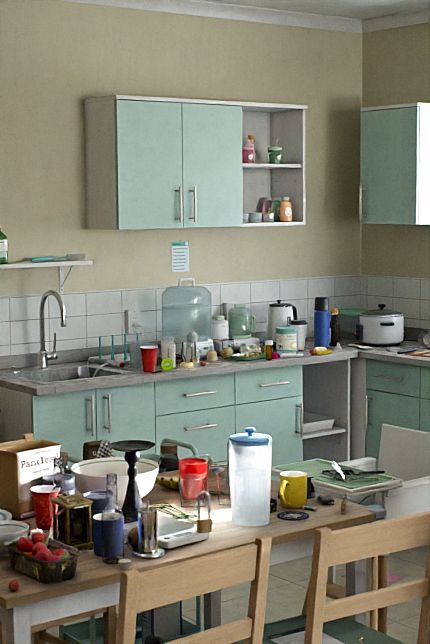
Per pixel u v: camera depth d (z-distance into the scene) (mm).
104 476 3592
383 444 4129
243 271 6146
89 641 4170
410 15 6183
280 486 3384
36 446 3453
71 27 5423
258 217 6170
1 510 3301
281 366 5611
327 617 2837
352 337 6349
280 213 6000
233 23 5984
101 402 5012
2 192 5275
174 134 5475
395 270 6447
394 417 5749
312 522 3271
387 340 6008
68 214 5488
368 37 6487
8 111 5263
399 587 2955
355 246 6620
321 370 6058
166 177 5466
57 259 5407
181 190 5470
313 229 6419
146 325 5799
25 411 4864
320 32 6342
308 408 6159
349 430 5942
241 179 5735
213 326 5838
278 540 3146
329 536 2774
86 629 4185
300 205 6028
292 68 6243
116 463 3607
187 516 3319
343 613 2864
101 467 3594
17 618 2722
